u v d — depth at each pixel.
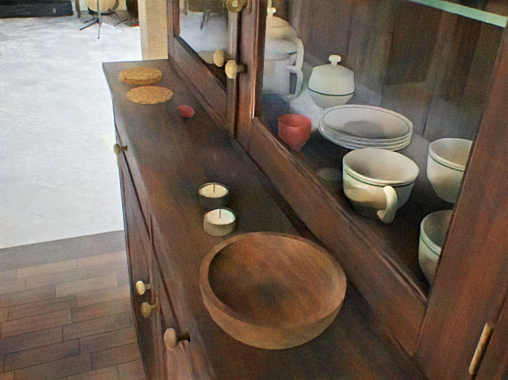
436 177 0.619
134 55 4.409
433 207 0.623
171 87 1.039
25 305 1.656
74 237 2.000
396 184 0.546
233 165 0.738
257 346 0.405
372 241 0.445
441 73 0.760
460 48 0.717
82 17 5.724
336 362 0.424
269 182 0.661
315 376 0.410
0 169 2.468
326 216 0.517
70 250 1.925
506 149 0.288
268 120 0.769
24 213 2.135
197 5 1.162
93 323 1.599
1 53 4.274
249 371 0.412
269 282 0.490
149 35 1.585
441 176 0.611
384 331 0.438
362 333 0.455
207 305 0.413
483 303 0.321
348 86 0.887
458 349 0.350
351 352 0.434
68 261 1.866
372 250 0.442
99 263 1.864
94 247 1.949
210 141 0.810
